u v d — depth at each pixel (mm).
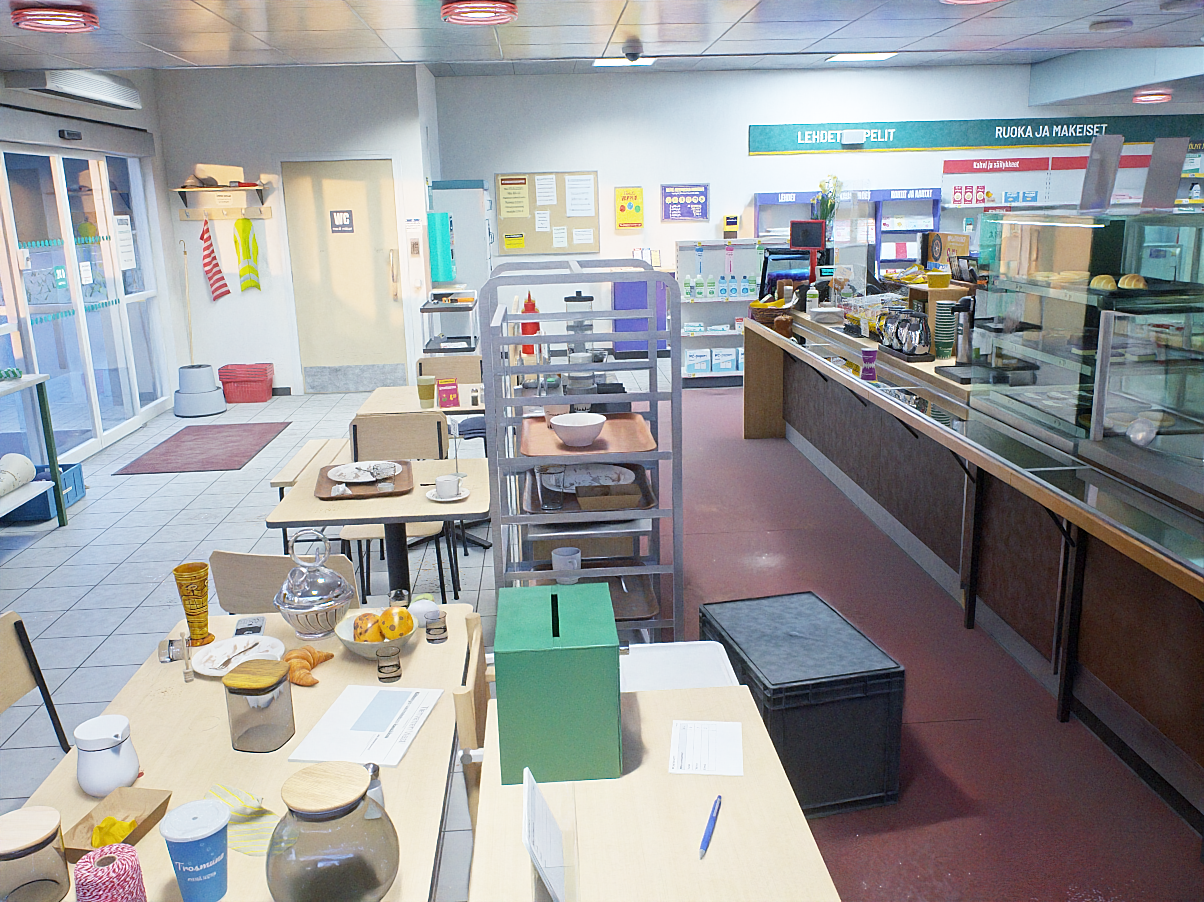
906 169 11013
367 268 9182
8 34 4814
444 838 2789
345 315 9270
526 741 1405
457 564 4557
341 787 1390
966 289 4730
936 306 4692
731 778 1421
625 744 1517
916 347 4658
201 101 8754
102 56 5577
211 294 9146
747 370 7119
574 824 1327
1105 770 3023
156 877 1496
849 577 4589
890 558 4811
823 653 2881
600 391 3965
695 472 6400
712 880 1211
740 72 10664
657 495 2907
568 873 1231
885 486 5070
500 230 10886
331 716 1941
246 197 8966
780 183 10964
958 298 4744
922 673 3660
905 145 10934
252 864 1520
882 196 10868
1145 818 2789
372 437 4286
